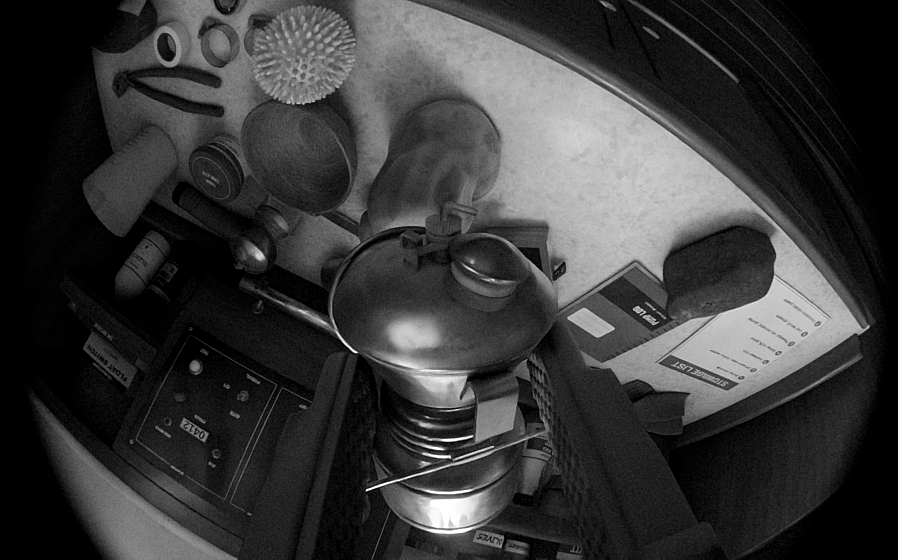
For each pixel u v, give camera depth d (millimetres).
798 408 398
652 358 466
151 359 417
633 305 392
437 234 86
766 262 257
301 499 59
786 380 402
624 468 56
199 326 467
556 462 81
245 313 502
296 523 54
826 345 334
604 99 249
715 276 272
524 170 321
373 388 112
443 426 98
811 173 493
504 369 82
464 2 196
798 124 789
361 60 277
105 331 421
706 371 449
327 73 238
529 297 85
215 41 278
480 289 77
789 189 362
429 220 87
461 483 103
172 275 543
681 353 436
